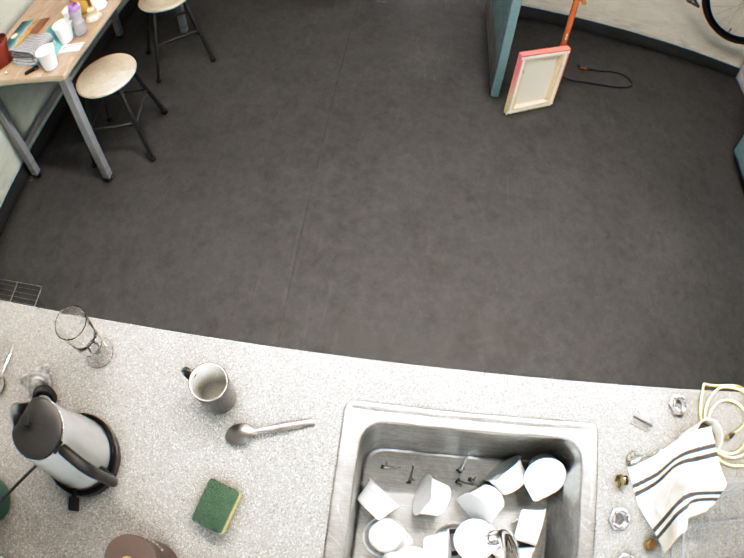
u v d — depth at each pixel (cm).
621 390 113.5
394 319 221.6
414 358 214.0
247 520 99.5
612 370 212.4
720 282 234.2
